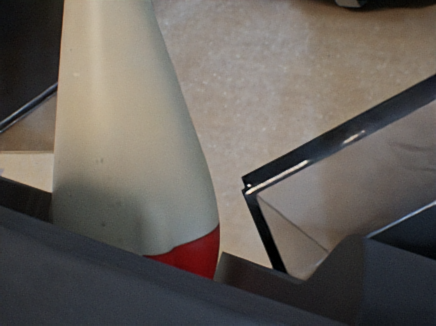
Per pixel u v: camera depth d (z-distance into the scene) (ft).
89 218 0.387
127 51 0.386
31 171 0.848
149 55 0.392
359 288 0.226
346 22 0.968
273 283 0.325
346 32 0.964
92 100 0.386
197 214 0.399
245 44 1.011
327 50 0.966
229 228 0.945
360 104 0.930
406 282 0.228
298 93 0.964
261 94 0.982
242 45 1.012
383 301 0.223
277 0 1.013
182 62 1.038
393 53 0.933
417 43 0.926
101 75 0.385
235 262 0.416
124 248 0.385
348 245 0.249
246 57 1.005
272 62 0.989
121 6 0.387
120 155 0.383
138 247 0.384
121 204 0.383
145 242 0.381
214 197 0.417
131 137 0.384
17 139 1.102
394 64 0.929
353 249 0.243
